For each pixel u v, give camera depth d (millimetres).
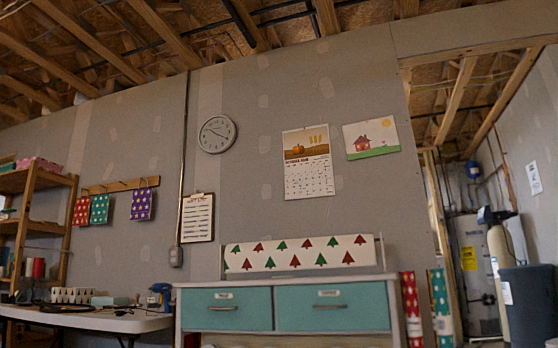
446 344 930
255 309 1066
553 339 1971
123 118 2319
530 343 2110
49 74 2515
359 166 1658
